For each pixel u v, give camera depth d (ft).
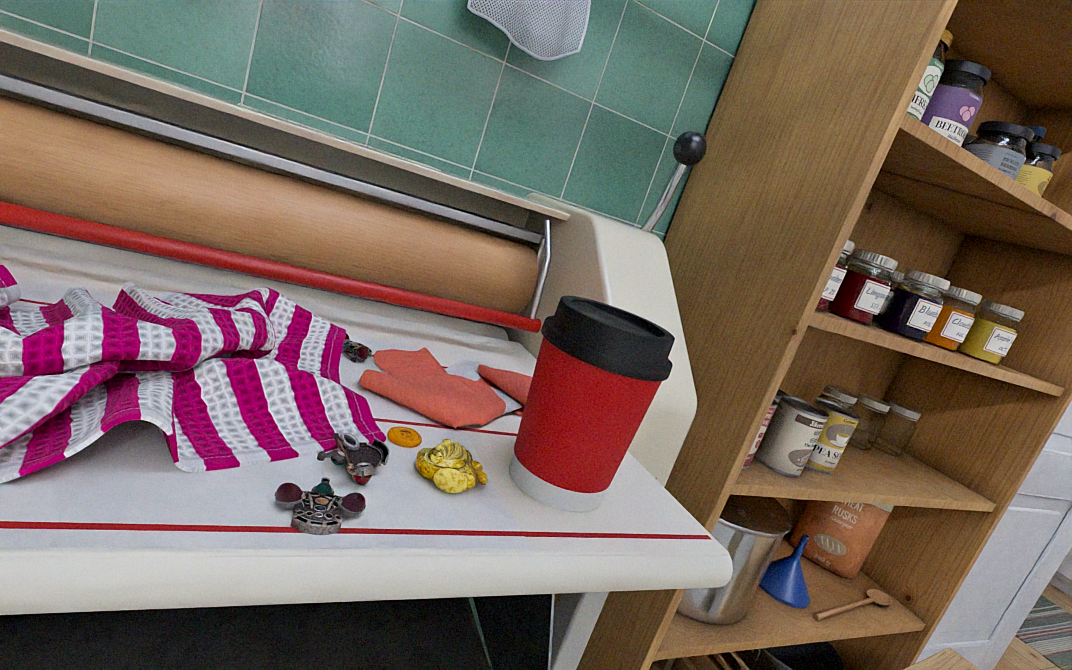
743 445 2.561
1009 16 3.030
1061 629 8.266
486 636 2.197
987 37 3.318
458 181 1.982
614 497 1.336
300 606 2.072
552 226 2.299
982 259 4.180
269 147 2.041
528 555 1.031
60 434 0.900
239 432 1.074
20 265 1.478
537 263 2.229
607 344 1.103
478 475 1.158
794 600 3.728
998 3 2.948
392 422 1.325
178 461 0.916
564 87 2.788
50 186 1.544
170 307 1.265
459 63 2.566
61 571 0.713
